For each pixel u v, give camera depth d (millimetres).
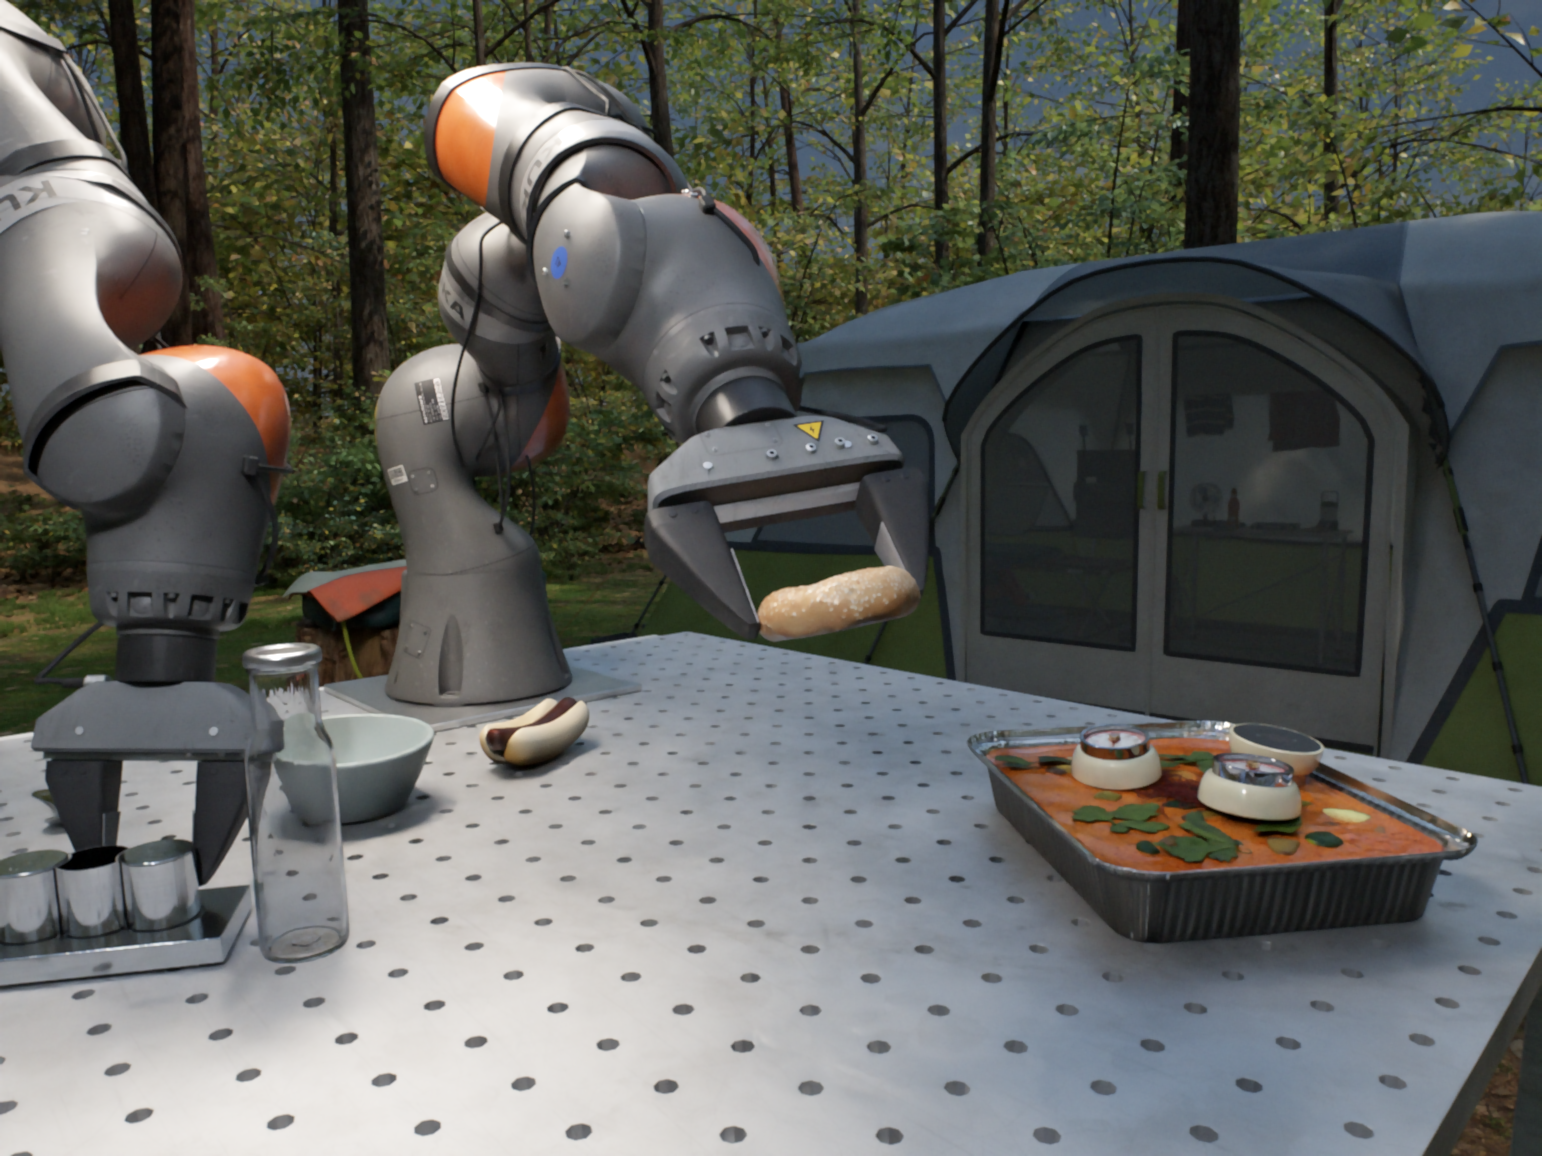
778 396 605
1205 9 8650
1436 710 3347
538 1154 440
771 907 688
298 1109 471
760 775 977
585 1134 462
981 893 704
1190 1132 450
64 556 9361
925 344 5094
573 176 699
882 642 4826
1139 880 601
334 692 1327
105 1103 472
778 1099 478
